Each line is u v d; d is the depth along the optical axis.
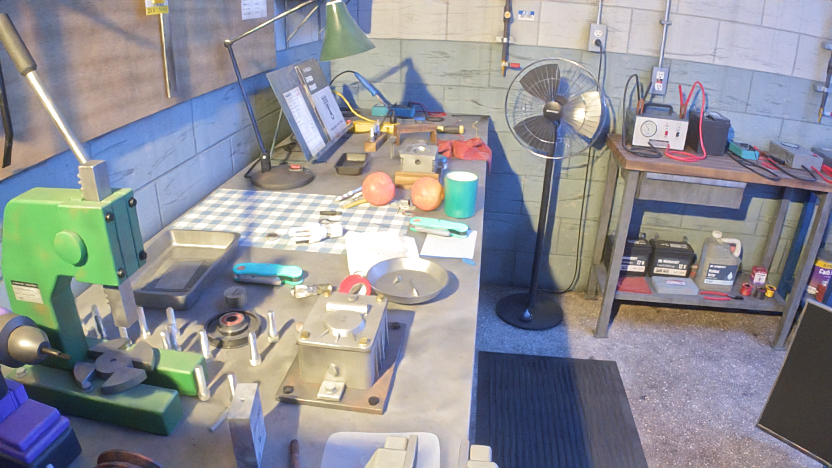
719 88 2.285
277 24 1.809
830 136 2.280
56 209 0.572
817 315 1.555
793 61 2.169
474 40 2.360
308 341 0.723
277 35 1.822
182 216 1.304
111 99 0.980
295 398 0.721
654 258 2.523
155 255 1.078
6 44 0.571
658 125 2.191
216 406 0.712
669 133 2.198
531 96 2.434
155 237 1.191
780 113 2.281
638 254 2.525
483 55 2.384
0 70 0.666
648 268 2.598
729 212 2.528
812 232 2.120
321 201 1.408
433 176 1.495
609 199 2.530
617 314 2.634
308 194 1.453
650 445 1.839
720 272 2.399
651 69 2.296
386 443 0.427
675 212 2.571
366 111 2.449
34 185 0.824
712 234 2.383
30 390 0.664
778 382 1.710
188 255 1.106
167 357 0.732
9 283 0.634
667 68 2.286
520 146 2.543
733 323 2.564
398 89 2.503
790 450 1.774
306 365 0.740
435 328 0.901
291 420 0.697
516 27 2.310
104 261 0.583
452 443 0.669
